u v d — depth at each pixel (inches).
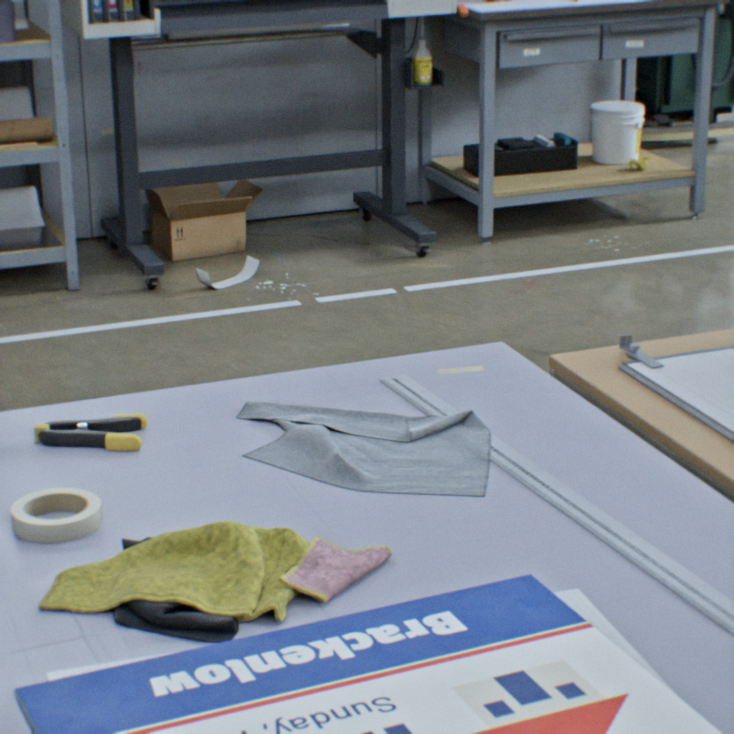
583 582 79.29
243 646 73.36
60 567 81.30
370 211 269.04
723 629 74.97
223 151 269.57
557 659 72.05
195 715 68.19
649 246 259.72
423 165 279.51
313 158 255.24
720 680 70.91
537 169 270.76
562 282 242.96
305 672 71.26
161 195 261.33
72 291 241.40
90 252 259.86
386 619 75.49
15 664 72.76
